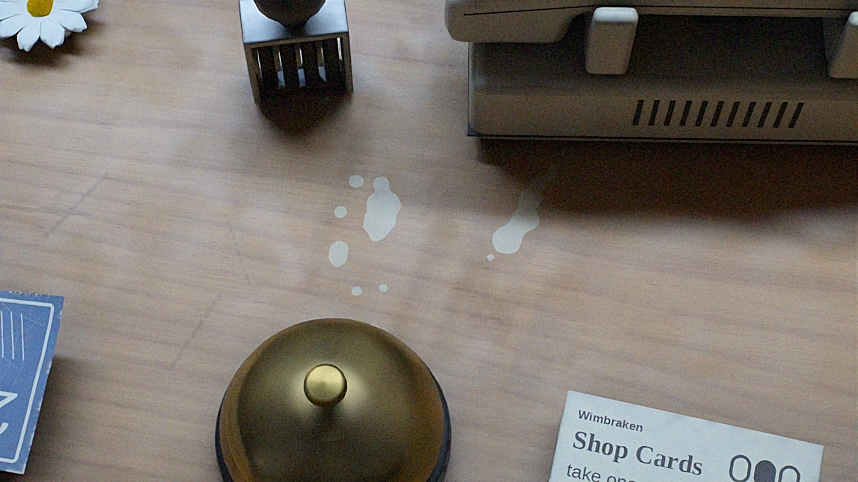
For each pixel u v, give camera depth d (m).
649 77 0.629
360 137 0.674
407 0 0.700
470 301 0.645
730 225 0.659
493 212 0.661
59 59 0.687
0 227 0.656
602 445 0.592
